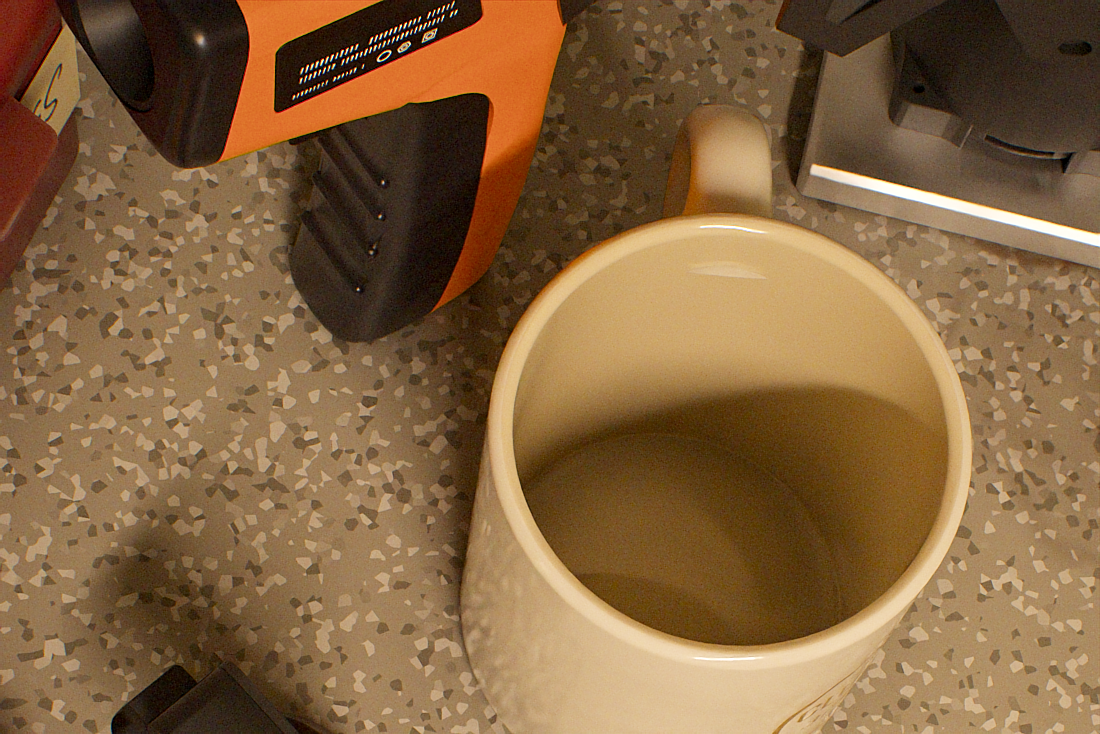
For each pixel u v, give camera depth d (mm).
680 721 482
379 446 556
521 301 568
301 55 416
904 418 490
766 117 587
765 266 483
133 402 552
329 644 543
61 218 561
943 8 547
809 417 526
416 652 544
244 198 567
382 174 499
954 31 547
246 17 401
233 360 557
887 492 509
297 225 567
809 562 552
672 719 481
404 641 545
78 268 559
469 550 511
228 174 569
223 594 543
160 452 550
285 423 555
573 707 495
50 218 561
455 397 561
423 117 471
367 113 449
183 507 547
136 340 556
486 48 455
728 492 555
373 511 552
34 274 557
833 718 551
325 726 538
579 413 533
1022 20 498
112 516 545
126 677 536
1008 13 496
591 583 546
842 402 511
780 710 482
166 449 550
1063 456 573
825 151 573
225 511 548
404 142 483
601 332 498
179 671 500
